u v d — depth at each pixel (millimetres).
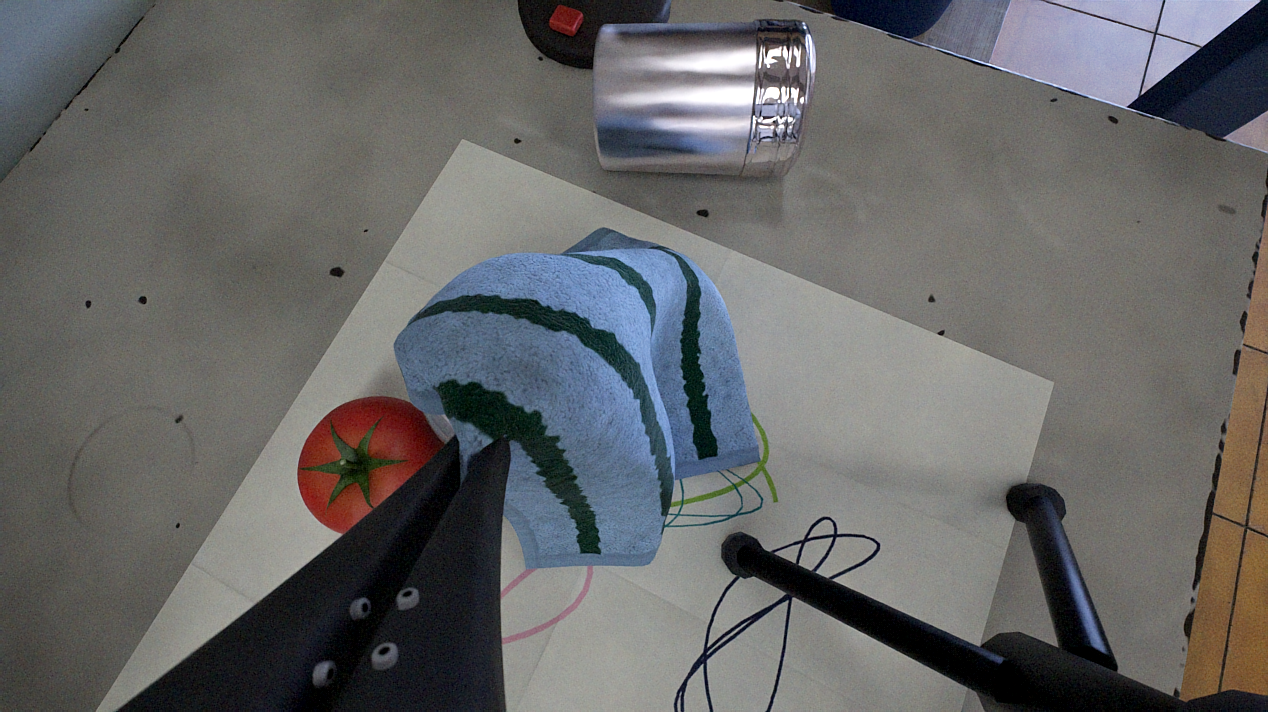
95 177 302
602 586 232
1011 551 229
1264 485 920
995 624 222
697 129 234
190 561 243
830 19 309
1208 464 235
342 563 76
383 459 205
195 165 301
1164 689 213
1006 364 250
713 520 237
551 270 165
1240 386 966
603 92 230
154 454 257
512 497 178
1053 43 1183
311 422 257
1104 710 115
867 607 173
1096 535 230
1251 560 890
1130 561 226
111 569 243
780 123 227
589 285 164
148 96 316
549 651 226
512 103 303
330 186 294
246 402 262
